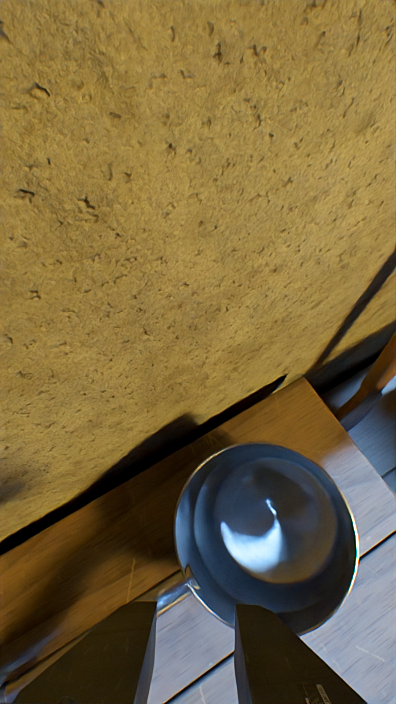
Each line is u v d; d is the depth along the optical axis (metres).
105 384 0.211
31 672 0.288
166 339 0.206
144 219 0.128
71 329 0.155
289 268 0.216
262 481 0.350
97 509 0.357
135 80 0.091
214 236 0.155
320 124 0.136
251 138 0.124
